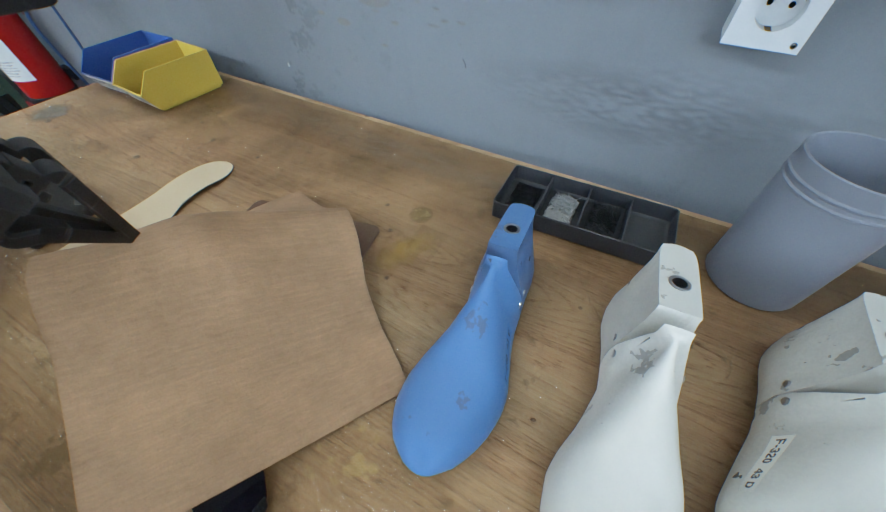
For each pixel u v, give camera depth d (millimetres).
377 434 323
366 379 351
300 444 309
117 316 266
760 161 467
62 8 1043
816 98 399
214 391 284
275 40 729
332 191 546
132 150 617
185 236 296
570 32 469
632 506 234
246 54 800
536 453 314
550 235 486
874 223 295
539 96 548
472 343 315
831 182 299
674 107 471
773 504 242
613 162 564
